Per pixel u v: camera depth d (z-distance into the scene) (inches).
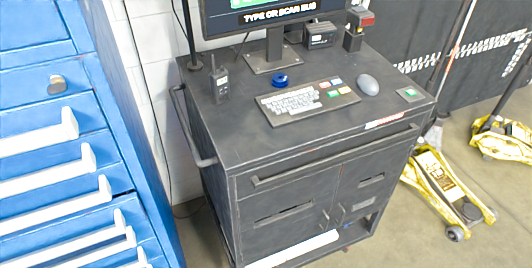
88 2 25.46
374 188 54.44
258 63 49.78
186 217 79.29
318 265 71.30
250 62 49.97
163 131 65.58
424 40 78.41
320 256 65.23
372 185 53.40
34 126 23.32
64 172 24.84
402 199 83.09
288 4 43.34
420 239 75.53
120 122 25.88
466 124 102.33
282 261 63.39
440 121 89.61
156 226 36.28
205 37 41.75
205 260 72.05
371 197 56.29
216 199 53.96
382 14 67.90
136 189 32.74
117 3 47.28
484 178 87.73
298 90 44.36
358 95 45.13
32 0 18.50
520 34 93.16
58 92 20.88
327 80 46.50
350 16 49.22
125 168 29.19
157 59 55.23
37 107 22.53
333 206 52.69
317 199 49.02
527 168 90.12
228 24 41.78
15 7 18.40
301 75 48.41
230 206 41.25
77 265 32.60
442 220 78.95
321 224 55.30
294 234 53.64
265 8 42.39
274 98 43.15
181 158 72.40
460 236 72.84
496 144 89.55
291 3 43.42
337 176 46.94
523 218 79.35
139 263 36.71
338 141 41.35
